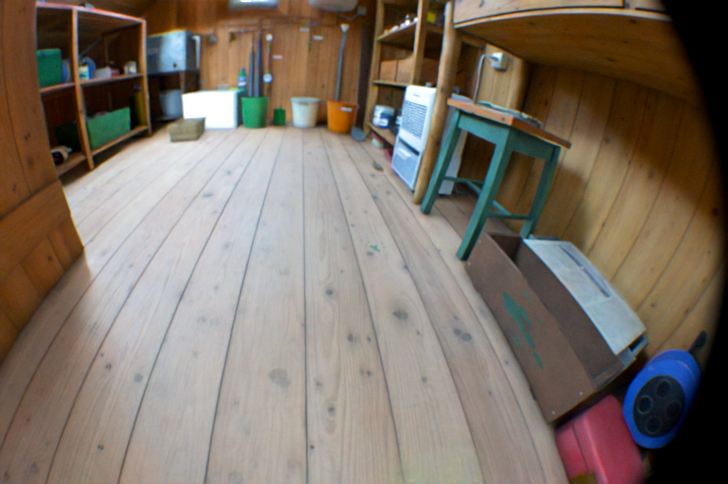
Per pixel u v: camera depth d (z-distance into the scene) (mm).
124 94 2230
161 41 1686
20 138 342
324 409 370
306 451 309
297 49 2113
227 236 767
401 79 1382
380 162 1515
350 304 577
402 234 844
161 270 616
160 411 328
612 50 208
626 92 295
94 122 1207
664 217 231
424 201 972
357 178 1244
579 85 482
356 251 748
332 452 306
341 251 744
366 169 1375
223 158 1389
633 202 344
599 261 476
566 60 439
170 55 1770
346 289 617
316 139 1877
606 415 181
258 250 722
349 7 1651
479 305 575
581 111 505
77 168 1270
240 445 306
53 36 1060
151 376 379
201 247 712
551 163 572
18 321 349
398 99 2136
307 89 2340
